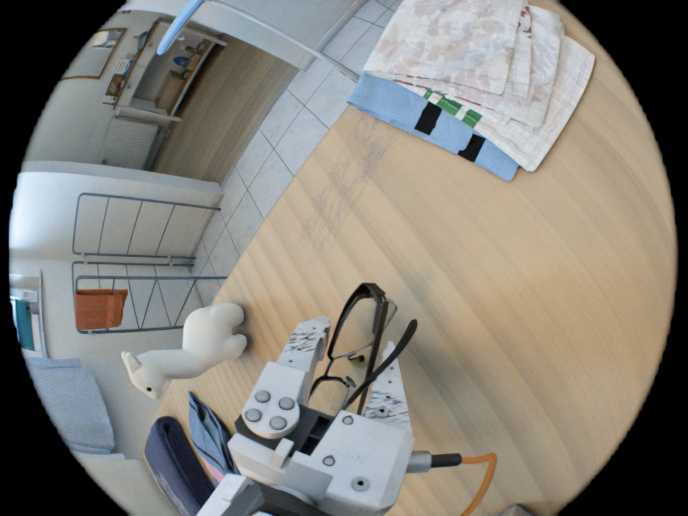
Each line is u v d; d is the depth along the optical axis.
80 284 1.452
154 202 1.611
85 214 1.361
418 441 0.184
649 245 0.099
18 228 0.905
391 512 0.189
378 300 0.139
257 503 0.067
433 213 0.187
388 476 0.090
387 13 1.234
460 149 0.172
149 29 1.797
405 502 0.183
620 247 0.114
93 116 2.111
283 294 0.264
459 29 0.156
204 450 0.335
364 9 1.323
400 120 0.195
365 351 0.213
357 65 1.343
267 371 0.125
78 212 1.311
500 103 0.149
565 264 0.137
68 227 1.312
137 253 1.872
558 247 0.140
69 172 1.103
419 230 0.192
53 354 1.004
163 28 1.704
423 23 0.169
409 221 0.197
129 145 2.618
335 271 0.231
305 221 0.251
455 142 0.174
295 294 0.255
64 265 1.411
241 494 0.075
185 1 0.836
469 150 0.170
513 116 0.145
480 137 0.165
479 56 0.151
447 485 0.166
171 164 2.686
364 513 0.082
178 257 2.084
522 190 0.153
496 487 0.143
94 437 0.850
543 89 0.132
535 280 0.148
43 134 1.605
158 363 0.216
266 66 1.806
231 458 0.296
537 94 0.135
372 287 0.142
